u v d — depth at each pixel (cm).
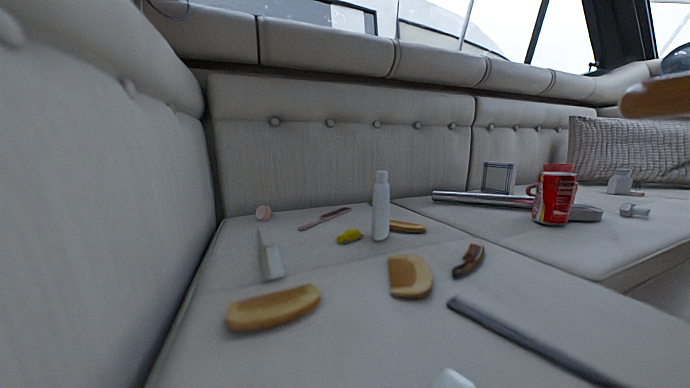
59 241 14.0
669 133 92.7
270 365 19.7
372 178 83.3
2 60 13.6
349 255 40.9
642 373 17.9
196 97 54.4
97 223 17.4
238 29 58.3
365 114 77.6
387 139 83.0
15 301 11.0
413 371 18.8
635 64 127.8
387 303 27.3
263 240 47.0
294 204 75.3
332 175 77.3
